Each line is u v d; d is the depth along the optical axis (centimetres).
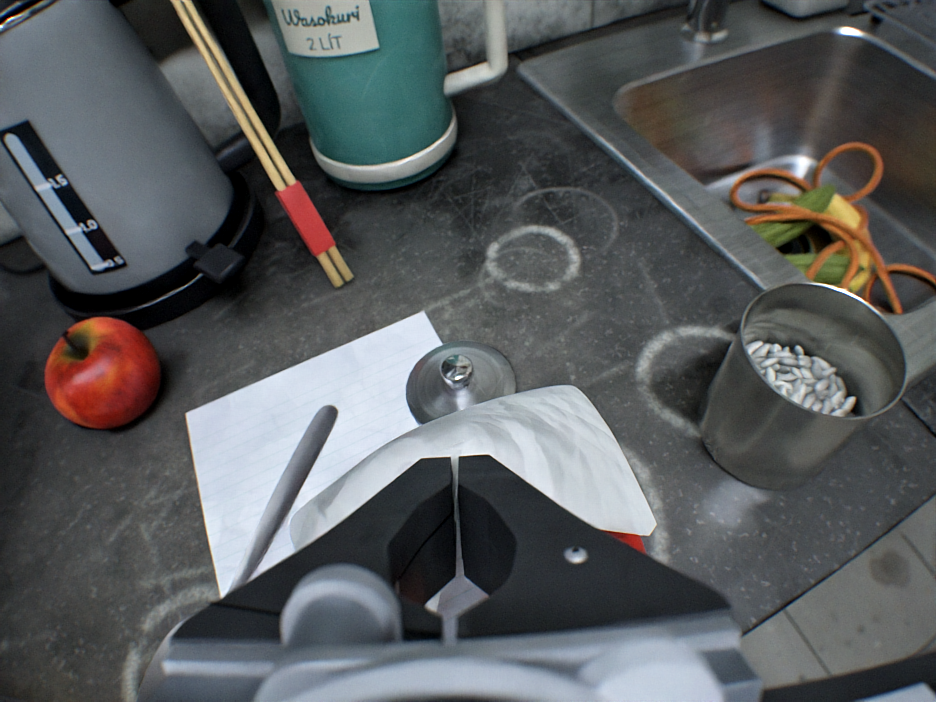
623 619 7.7
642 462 29.1
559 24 56.5
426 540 12.5
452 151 46.5
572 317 35.3
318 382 34.2
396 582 10.8
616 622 7.6
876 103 56.7
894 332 22.8
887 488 26.6
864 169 61.4
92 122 29.2
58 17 25.6
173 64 43.4
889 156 57.7
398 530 11.1
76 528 29.7
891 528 25.4
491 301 36.8
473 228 41.2
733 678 6.6
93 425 30.9
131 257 35.0
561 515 11.2
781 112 62.6
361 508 12.2
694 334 33.6
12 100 26.1
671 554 26.1
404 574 11.3
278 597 8.7
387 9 33.6
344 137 40.6
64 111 27.9
